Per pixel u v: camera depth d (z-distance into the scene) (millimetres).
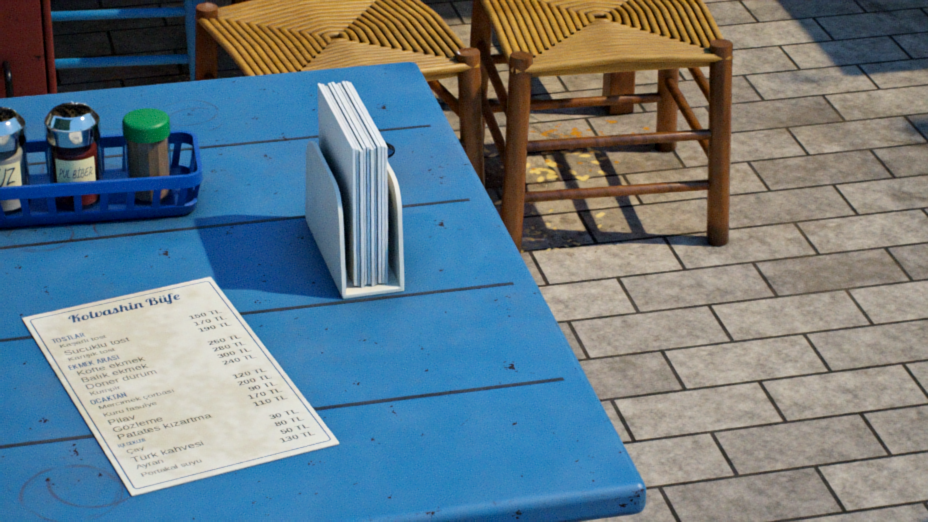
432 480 1565
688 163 3601
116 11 3641
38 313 1749
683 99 3500
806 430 2958
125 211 1869
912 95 3822
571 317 3194
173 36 3995
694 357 3107
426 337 1725
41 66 2946
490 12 3336
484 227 1874
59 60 3671
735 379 3061
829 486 2851
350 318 1748
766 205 3484
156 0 4129
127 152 1926
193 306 1758
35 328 1727
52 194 1846
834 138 3682
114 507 1535
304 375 1678
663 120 3604
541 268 3311
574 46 3256
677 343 3138
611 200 3492
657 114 3611
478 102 3234
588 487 1561
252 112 2052
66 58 3675
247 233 1861
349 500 1544
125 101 2069
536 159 3607
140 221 1876
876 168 3593
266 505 1538
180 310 1752
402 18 3318
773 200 3498
